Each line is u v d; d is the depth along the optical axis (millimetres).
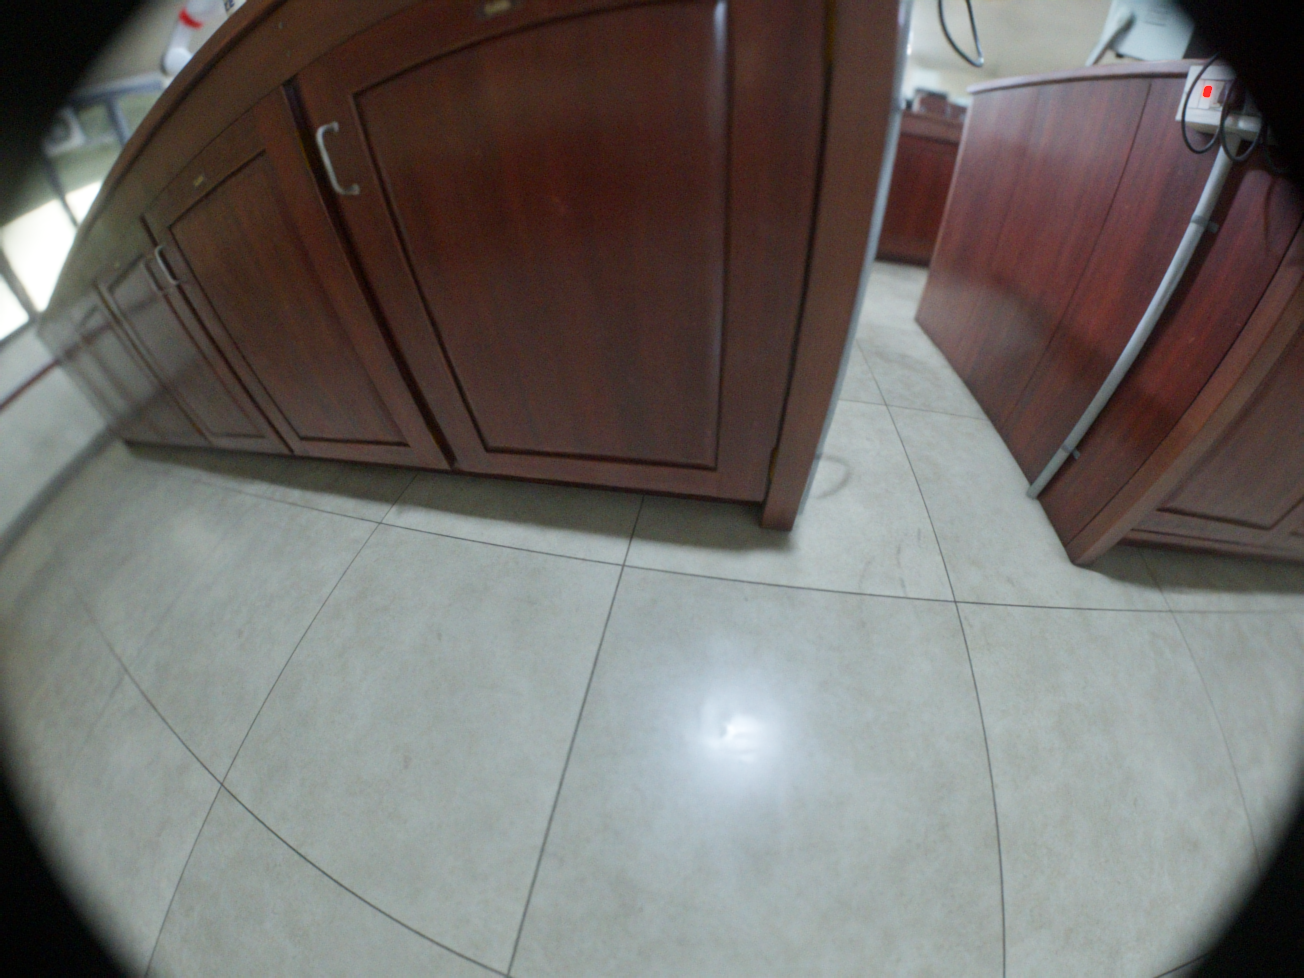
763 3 192
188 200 341
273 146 298
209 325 544
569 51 240
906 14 192
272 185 339
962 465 782
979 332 932
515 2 206
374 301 494
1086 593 526
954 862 316
